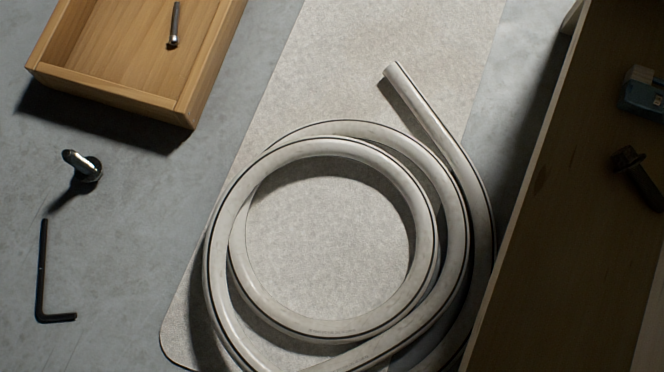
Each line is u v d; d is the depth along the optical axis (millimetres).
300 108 426
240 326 350
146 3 448
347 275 390
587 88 359
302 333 363
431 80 434
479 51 441
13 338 378
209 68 411
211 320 350
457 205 388
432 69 436
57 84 412
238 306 383
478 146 420
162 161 415
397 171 394
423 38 444
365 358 357
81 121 424
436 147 418
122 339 378
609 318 317
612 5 377
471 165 398
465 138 422
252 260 392
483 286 374
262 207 403
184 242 398
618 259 327
